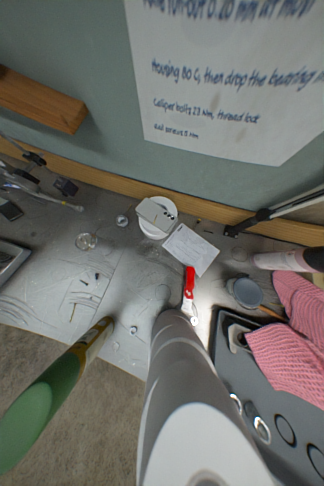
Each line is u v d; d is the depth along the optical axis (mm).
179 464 129
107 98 210
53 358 1083
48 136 350
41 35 191
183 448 131
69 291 401
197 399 140
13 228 473
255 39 134
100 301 390
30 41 201
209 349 348
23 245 453
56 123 215
